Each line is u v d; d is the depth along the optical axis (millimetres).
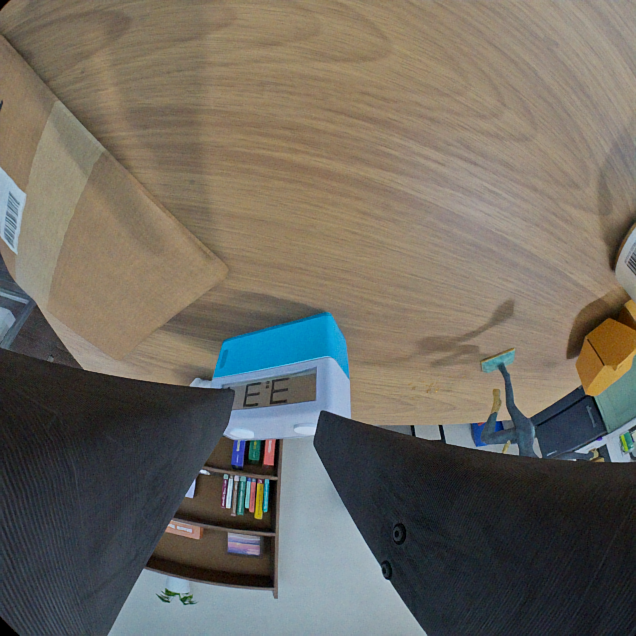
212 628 637
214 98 77
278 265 146
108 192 98
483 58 60
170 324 185
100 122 72
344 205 119
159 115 78
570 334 206
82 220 106
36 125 54
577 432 944
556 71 52
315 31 59
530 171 96
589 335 192
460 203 115
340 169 106
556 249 130
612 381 203
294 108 84
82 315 170
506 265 144
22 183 75
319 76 74
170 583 681
